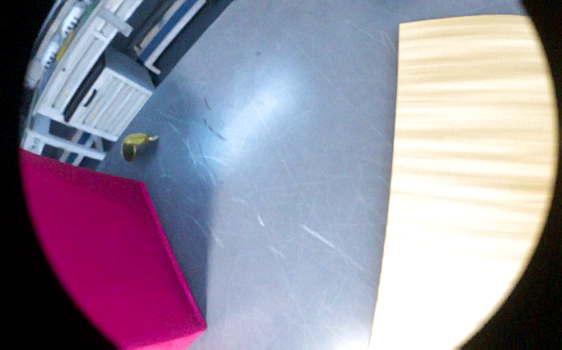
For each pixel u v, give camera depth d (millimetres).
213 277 272
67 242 208
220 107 369
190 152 367
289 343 209
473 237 163
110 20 1469
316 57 314
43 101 1475
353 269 209
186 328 232
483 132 183
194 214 320
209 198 317
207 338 248
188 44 2225
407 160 205
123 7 1478
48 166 258
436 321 154
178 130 401
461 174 181
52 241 193
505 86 184
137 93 1834
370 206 221
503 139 173
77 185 276
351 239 219
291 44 344
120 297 206
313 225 240
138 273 246
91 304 174
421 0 269
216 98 382
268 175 286
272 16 388
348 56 290
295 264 235
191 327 238
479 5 232
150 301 229
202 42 465
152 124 449
